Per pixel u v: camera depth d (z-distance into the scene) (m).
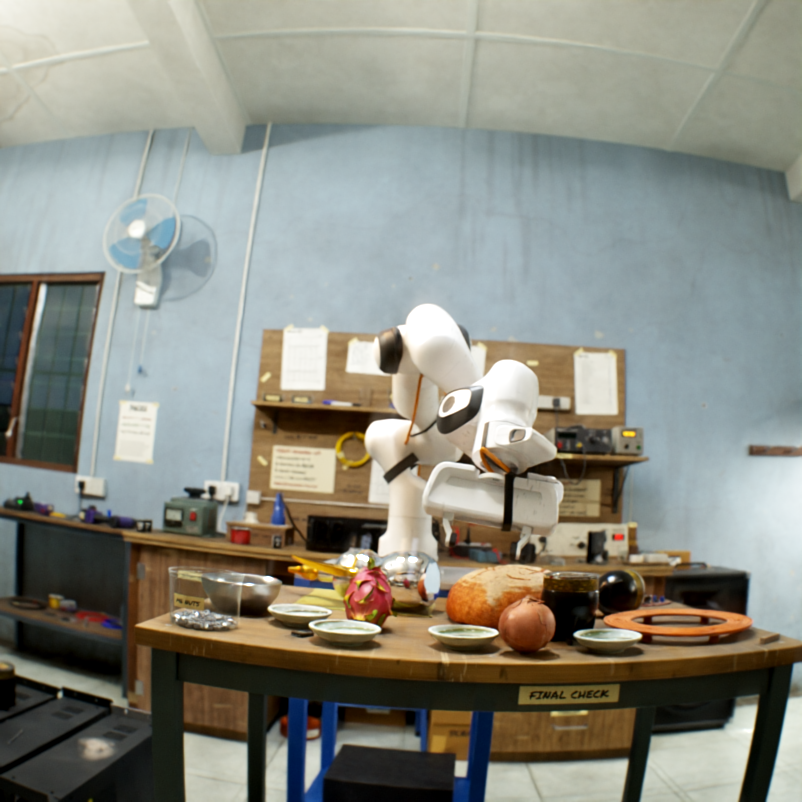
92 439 3.283
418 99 3.305
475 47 2.825
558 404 3.168
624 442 2.815
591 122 3.350
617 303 3.338
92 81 3.068
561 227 3.425
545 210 3.446
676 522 3.117
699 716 2.521
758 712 0.763
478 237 3.425
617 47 2.676
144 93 3.234
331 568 1.141
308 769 2.137
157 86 3.176
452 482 0.965
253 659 0.763
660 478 3.162
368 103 3.369
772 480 3.133
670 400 3.234
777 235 3.394
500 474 0.951
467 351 1.262
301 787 1.352
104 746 1.061
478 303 3.357
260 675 0.783
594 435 2.797
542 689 0.770
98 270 3.465
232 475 3.229
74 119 3.439
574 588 0.876
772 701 0.740
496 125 3.499
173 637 0.770
